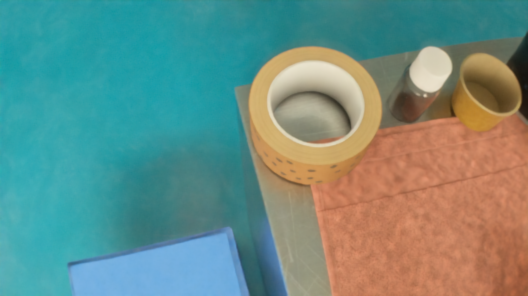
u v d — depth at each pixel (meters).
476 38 1.557
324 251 0.355
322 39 1.535
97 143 1.400
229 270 0.943
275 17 1.567
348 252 0.351
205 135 1.409
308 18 1.567
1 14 1.616
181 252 0.956
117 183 1.354
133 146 1.397
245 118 0.395
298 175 0.351
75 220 1.312
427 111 0.399
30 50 1.535
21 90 1.474
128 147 1.395
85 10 1.593
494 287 0.336
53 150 1.392
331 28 1.553
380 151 0.380
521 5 1.650
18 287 1.229
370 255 0.350
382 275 0.344
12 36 1.566
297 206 0.368
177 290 0.927
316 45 1.526
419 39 1.544
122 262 0.946
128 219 1.316
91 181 1.356
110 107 1.445
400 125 0.393
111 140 1.404
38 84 1.481
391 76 0.411
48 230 1.299
